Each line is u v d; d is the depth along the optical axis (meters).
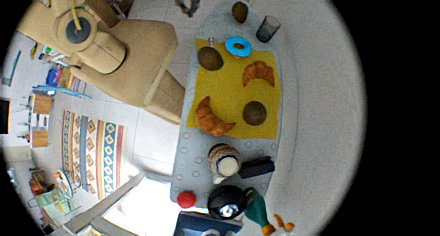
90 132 1.409
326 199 0.082
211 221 0.283
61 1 0.070
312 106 0.207
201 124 0.309
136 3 1.635
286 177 0.254
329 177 0.101
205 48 0.303
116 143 1.317
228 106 0.349
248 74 0.317
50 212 0.812
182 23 1.390
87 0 0.169
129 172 1.252
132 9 1.618
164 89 0.515
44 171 1.656
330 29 0.098
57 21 0.092
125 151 1.290
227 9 0.393
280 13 0.306
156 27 0.276
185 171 0.345
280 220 0.124
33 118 1.310
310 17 0.154
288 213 0.173
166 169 1.193
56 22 0.094
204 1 1.401
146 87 0.314
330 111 0.140
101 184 1.292
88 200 1.309
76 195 1.364
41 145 1.341
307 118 0.224
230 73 0.360
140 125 1.297
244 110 0.288
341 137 0.098
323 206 0.080
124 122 1.335
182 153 0.354
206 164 0.338
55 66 1.595
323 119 0.162
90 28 0.146
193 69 0.381
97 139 1.374
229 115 0.345
